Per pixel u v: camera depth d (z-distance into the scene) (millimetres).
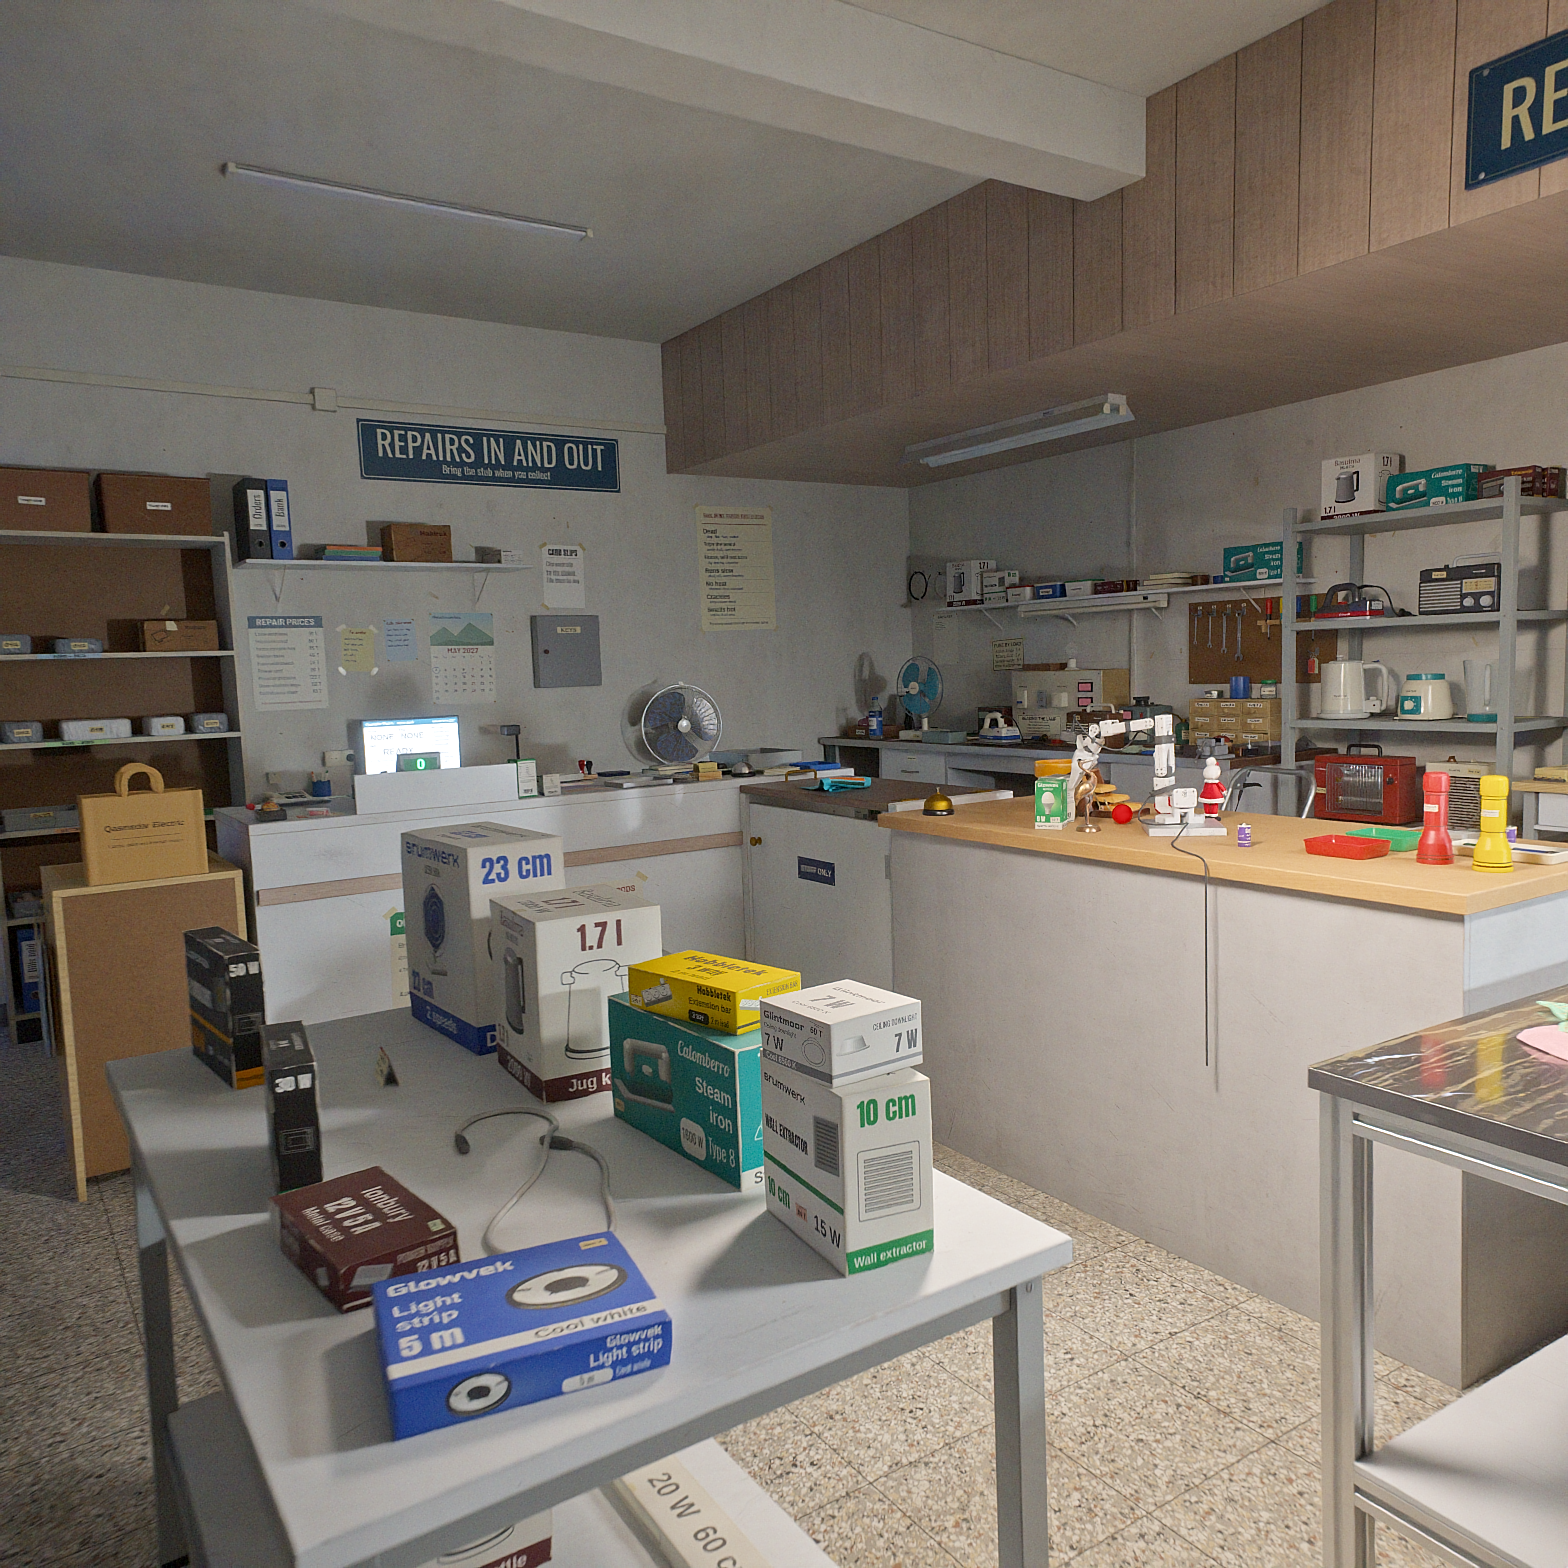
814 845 3823
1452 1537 1547
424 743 5547
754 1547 1477
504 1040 1698
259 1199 1320
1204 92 3508
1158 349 4070
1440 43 2974
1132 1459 2033
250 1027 1672
